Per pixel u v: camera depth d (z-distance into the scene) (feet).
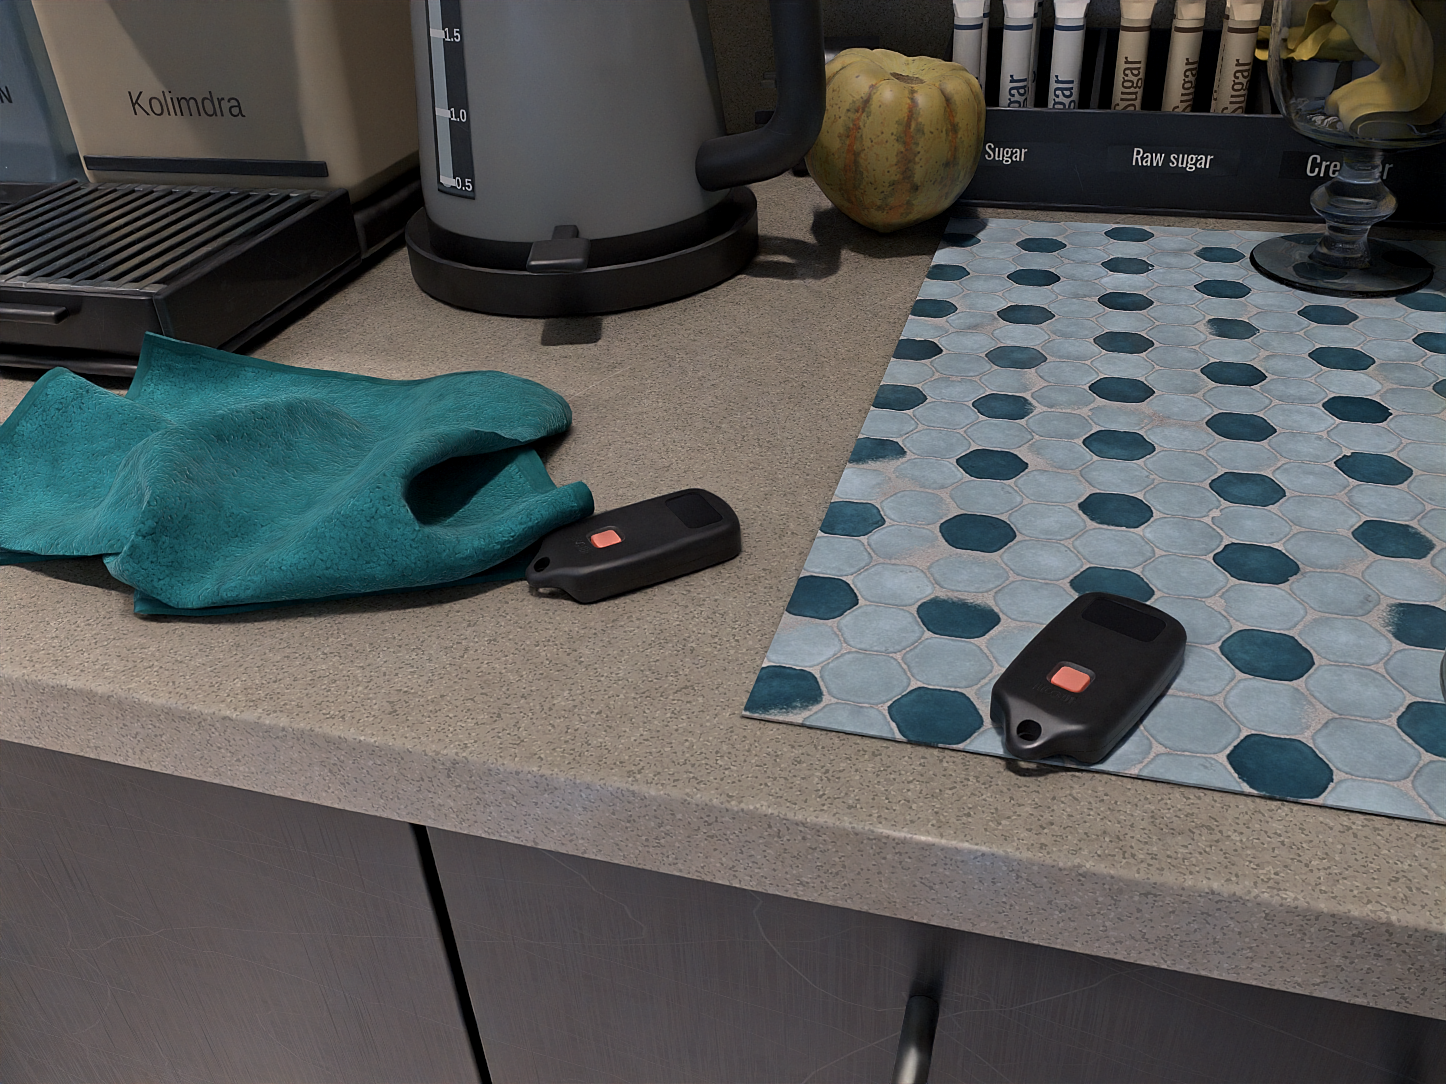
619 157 1.804
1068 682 1.031
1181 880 0.903
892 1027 1.189
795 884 1.019
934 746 1.038
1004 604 1.193
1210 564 1.232
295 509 1.359
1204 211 2.109
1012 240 2.050
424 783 1.088
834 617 1.189
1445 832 0.927
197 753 1.163
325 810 1.264
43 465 1.444
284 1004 1.505
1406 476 1.355
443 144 1.845
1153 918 0.926
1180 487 1.359
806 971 1.180
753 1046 1.270
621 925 1.224
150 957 1.540
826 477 1.427
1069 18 2.053
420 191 2.210
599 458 1.493
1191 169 2.076
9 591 1.310
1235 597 1.183
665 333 1.804
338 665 1.173
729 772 1.024
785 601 1.225
